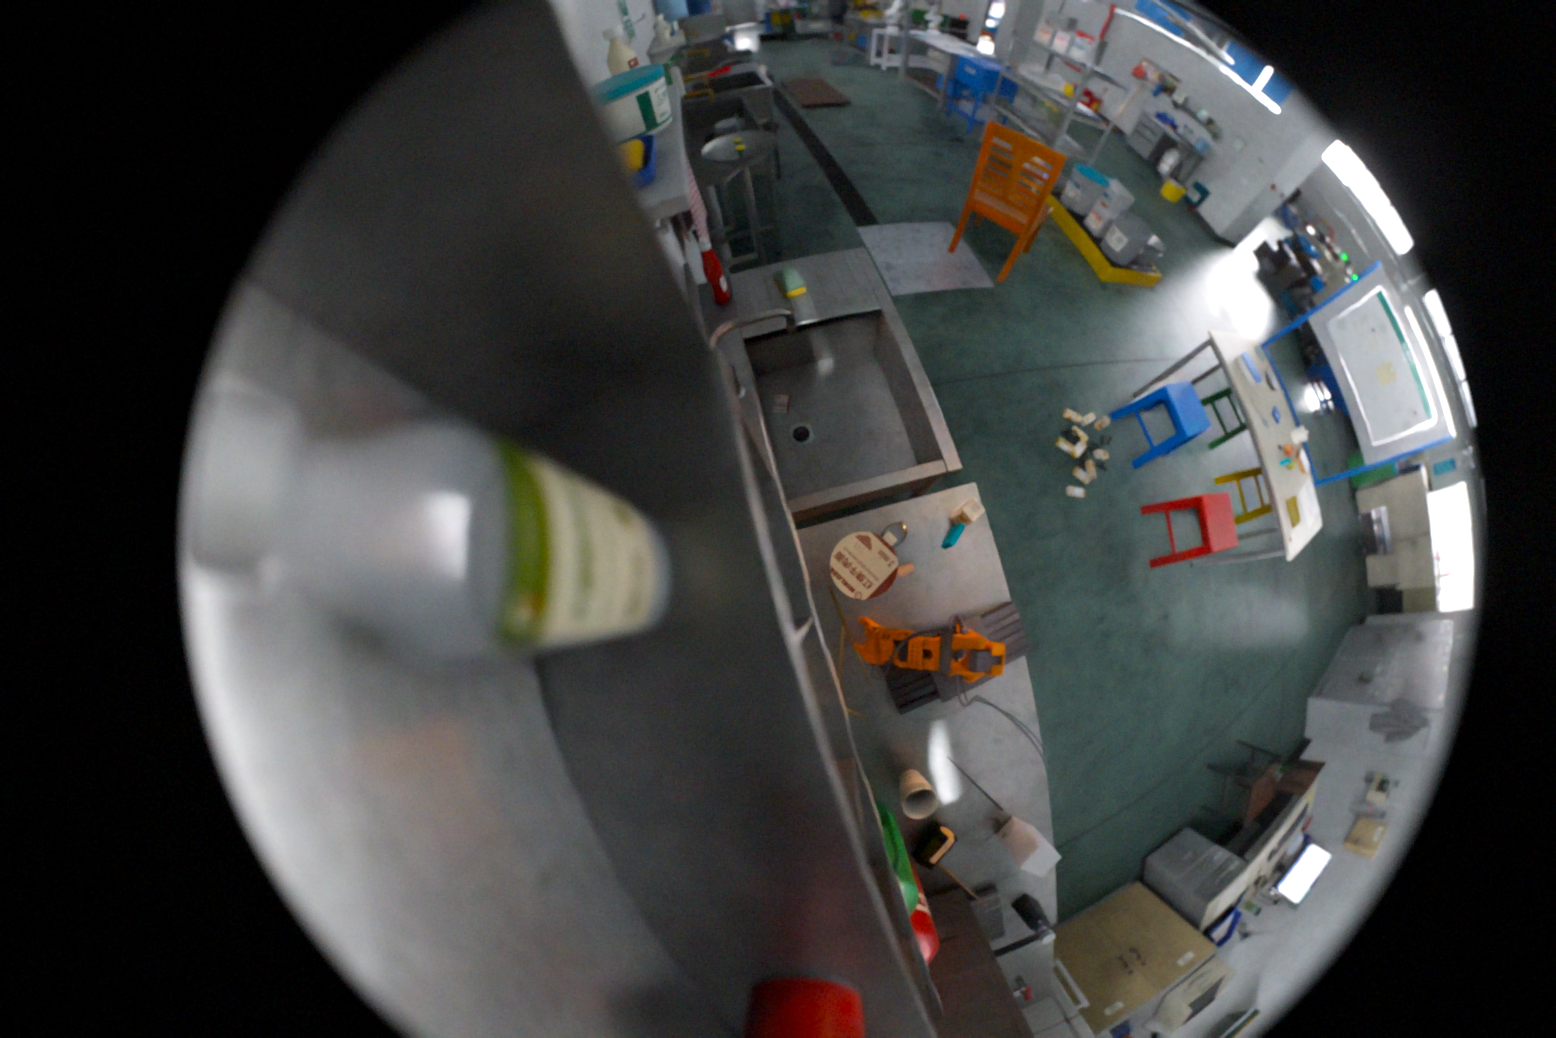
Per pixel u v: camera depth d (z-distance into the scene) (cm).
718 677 15.2
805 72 253.5
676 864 13.9
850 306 92.5
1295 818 71.7
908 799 71.6
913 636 60.8
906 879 48.8
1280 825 75.4
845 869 14.0
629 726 14.8
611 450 16.5
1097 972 82.8
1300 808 72.5
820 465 107.2
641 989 9.1
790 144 214.9
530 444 16.6
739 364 90.1
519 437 16.7
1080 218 190.0
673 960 12.7
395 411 8.3
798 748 14.8
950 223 198.7
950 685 75.7
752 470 35.1
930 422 88.1
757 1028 8.4
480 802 8.5
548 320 10.9
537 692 14.7
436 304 6.9
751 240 194.9
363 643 5.9
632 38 31.8
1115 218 162.6
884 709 79.5
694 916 13.4
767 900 13.6
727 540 15.9
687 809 14.3
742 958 12.9
